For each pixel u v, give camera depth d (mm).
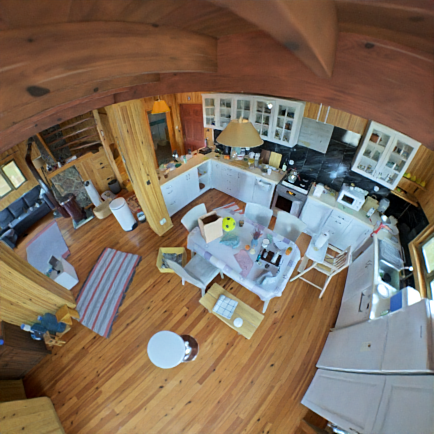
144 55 341
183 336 1753
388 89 272
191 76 694
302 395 1132
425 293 883
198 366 1485
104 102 1261
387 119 328
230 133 1371
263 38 401
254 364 1503
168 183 2903
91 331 1600
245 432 860
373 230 1946
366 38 217
